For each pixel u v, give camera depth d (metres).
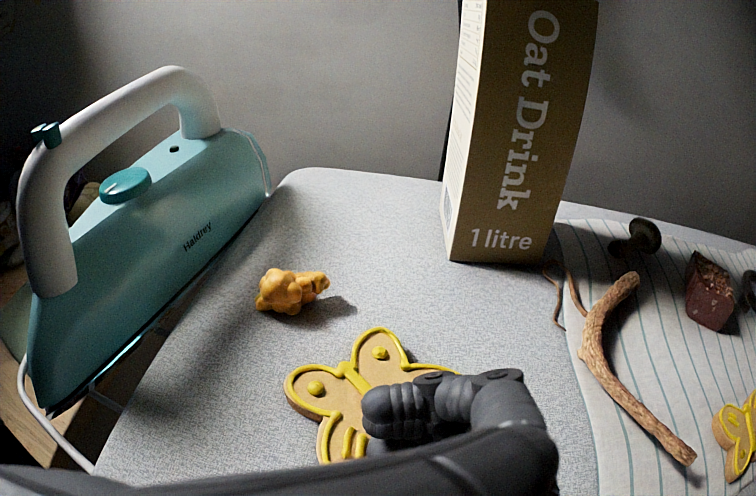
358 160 0.461
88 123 0.159
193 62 0.417
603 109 0.357
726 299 0.170
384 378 0.169
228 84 0.430
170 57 0.416
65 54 0.424
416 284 0.239
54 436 0.129
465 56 0.217
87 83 0.454
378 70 0.392
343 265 0.252
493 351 0.194
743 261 0.258
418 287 0.236
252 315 0.211
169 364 0.175
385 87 0.402
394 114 0.419
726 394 0.134
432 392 0.080
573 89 0.182
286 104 0.434
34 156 0.128
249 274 0.240
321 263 0.252
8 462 0.524
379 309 0.220
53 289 0.143
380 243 0.273
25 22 0.379
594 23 0.156
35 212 0.128
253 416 0.157
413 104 0.408
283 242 0.270
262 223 0.289
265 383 0.173
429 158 0.441
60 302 0.151
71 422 0.240
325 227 0.287
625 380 0.167
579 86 0.180
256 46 0.396
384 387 0.084
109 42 0.408
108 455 0.121
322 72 0.404
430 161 0.443
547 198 0.225
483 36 0.172
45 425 0.132
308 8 0.361
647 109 0.338
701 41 0.254
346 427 0.147
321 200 0.320
